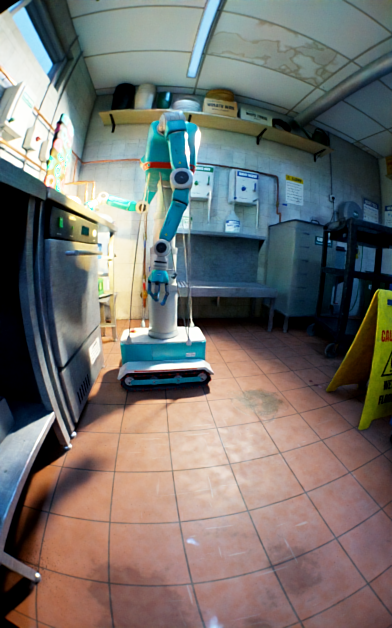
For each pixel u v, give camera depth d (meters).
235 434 0.823
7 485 0.249
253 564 0.306
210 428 0.854
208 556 0.333
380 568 0.184
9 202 0.416
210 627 0.118
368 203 2.643
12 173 0.277
